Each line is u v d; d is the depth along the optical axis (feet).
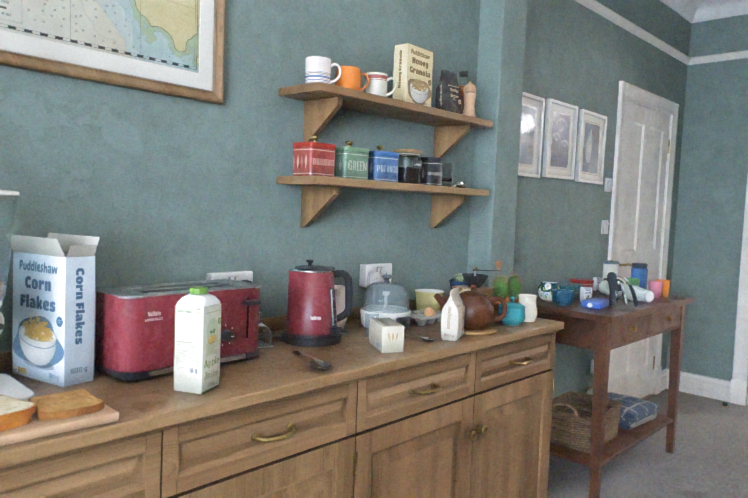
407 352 5.957
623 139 13.309
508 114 9.257
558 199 11.405
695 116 15.668
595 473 9.341
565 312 9.469
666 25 14.542
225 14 6.153
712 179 15.438
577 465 10.983
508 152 9.333
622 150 13.314
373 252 7.932
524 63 10.222
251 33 6.384
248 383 4.743
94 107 5.310
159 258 5.827
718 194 15.356
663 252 15.404
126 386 4.565
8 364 4.865
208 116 6.093
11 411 3.548
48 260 4.534
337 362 5.475
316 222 7.199
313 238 7.183
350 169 6.838
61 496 3.661
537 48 10.482
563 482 10.266
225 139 6.248
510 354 7.273
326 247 7.339
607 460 9.604
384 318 6.319
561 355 11.930
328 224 7.337
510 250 9.573
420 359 5.896
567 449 9.924
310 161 6.436
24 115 4.932
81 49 5.167
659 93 14.559
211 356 4.510
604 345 9.179
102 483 3.830
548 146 10.836
